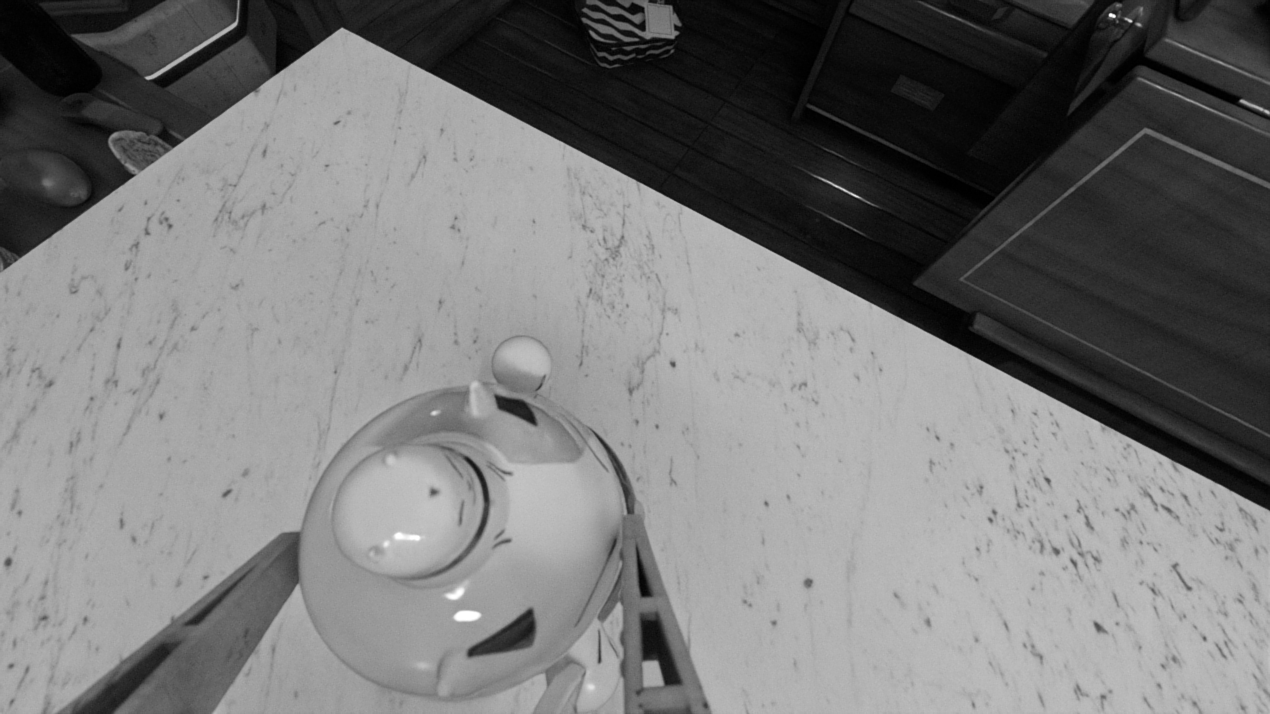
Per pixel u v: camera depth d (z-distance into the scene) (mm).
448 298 287
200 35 1065
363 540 65
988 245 671
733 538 251
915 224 1303
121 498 232
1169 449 895
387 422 92
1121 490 281
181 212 292
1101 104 492
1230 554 273
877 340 304
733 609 238
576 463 94
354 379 264
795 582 246
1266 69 441
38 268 271
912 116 1243
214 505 234
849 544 255
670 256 313
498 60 1389
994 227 646
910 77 1175
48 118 612
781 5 1472
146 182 298
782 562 249
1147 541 271
